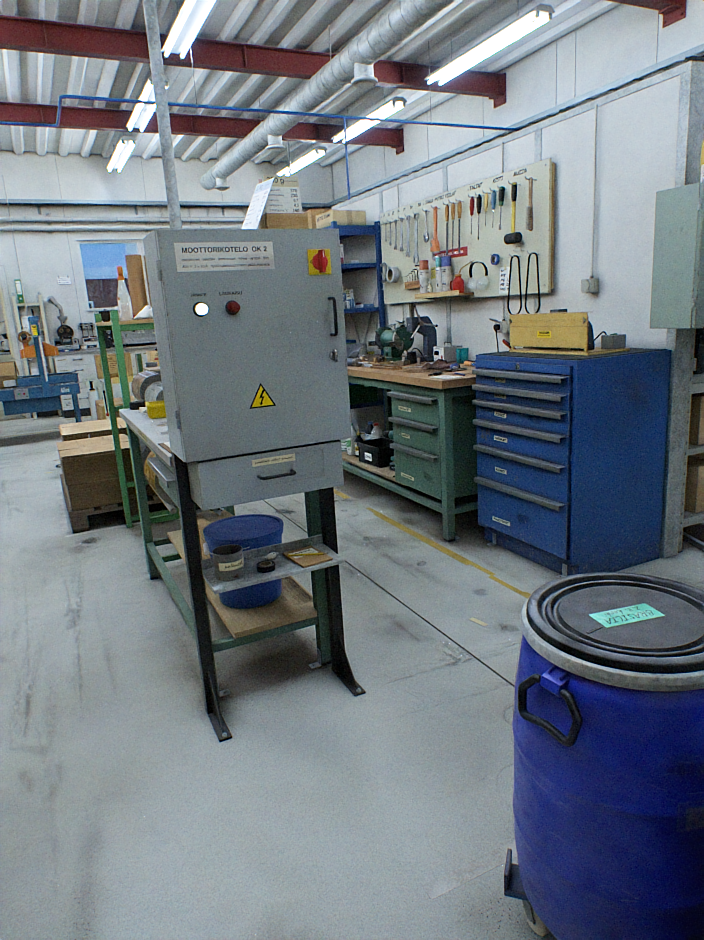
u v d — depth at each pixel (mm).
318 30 5607
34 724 2133
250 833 1630
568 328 2901
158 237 1618
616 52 5575
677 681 954
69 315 9460
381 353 5299
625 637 1052
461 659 2365
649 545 3101
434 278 4442
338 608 2258
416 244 4500
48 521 4356
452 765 1826
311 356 1855
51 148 8792
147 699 2235
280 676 2326
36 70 6101
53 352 7601
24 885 1518
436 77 6048
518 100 6703
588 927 1094
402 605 2820
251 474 1849
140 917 1418
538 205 3459
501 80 6862
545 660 1084
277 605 2387
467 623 2627
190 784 1814
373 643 2515
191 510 1962
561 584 1255
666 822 998
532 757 1121
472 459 3566
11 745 2032
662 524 3119
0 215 8859
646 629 1073
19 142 8256
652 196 2892
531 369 2908
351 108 7731
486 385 3212
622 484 2937
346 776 1808
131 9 4929
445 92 6698
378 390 5549
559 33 5871
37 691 2325
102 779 1856
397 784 1766
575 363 2688
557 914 1139
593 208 3165
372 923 1372
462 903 1405
